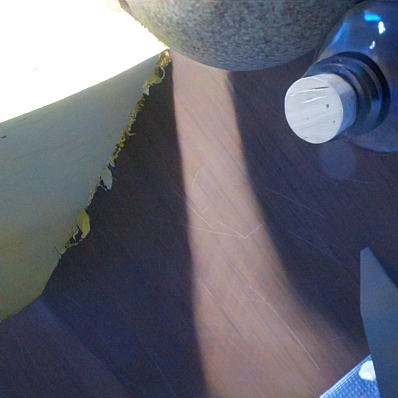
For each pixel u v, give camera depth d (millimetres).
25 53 362
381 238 369
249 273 406
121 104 398
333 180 373
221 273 413
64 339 474
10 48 361
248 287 408
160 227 424
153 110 410
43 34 374
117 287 447
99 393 471
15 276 436
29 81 352
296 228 388
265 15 298
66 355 476
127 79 385
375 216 368
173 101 403
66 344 474
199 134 401
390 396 137
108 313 454
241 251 405
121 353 456
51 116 356
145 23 320
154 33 321
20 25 373
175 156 410
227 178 399
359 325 384
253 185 393
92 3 401
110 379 465
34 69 358
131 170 424
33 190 389
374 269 163
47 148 372
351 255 378
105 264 447
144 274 436
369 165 364
